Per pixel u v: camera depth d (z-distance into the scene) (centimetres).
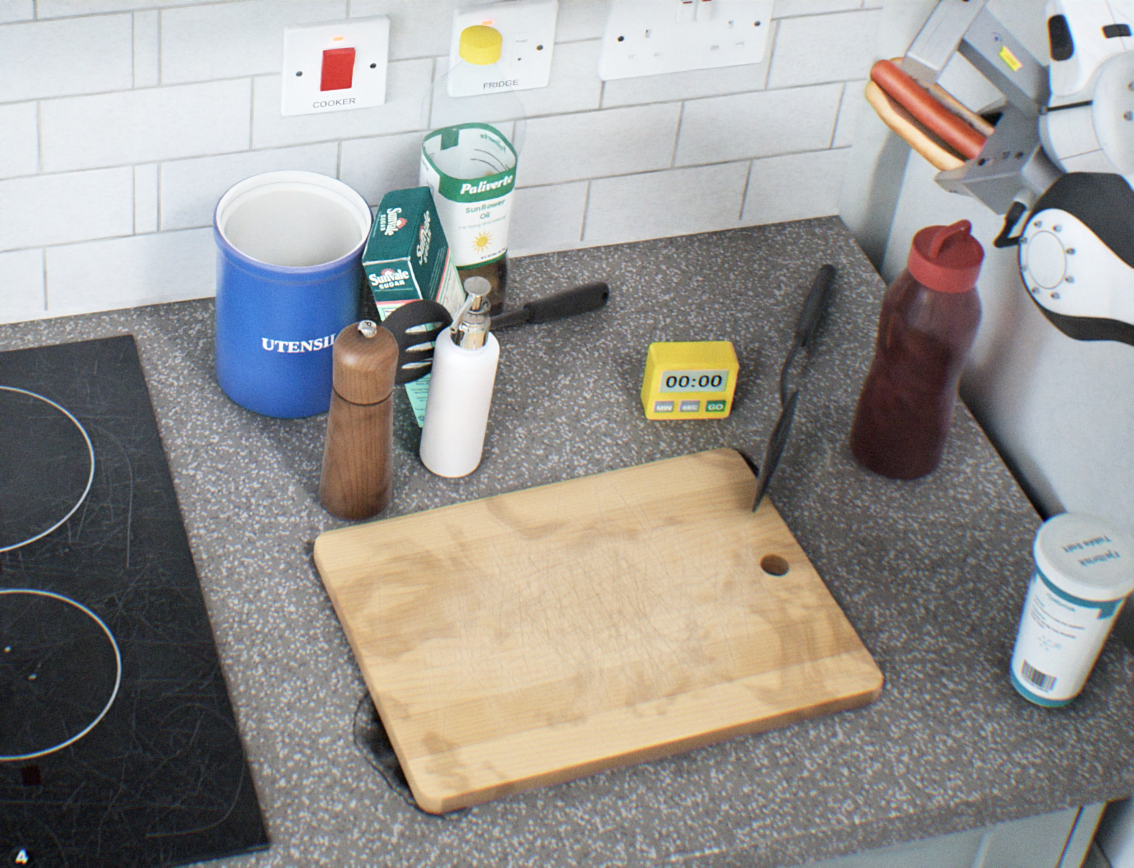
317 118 187.4
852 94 200.9
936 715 162.9
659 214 203.5
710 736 159.2
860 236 212.9
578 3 187.2
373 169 192.1
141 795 153.5
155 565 170.0
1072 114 146.0
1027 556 175.7
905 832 157.5
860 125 204.5
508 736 157.5
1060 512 181.9
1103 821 180.4
